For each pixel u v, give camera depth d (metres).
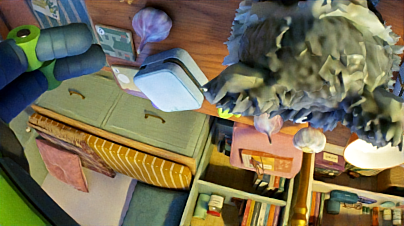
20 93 0.084
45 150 1.265
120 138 1.160
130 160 1.154
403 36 0.257
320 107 0.128
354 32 0.101
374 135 0.105
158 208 1.269
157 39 0.334
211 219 1.409
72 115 1.229
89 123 1.209
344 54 0.100
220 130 1.480
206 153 1.318
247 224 1.166
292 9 0.115
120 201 1.435
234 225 1.395
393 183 1.260
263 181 1.284
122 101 1.302
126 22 0.369
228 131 1.469
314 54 0.104
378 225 1.253
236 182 1.555
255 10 0.130
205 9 0.316
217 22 0.329
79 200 1.404
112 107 1.276
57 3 1.045
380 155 0.436
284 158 0.924
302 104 0.123
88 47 0.095
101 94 1.317
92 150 1.206
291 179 1.254
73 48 0.089
